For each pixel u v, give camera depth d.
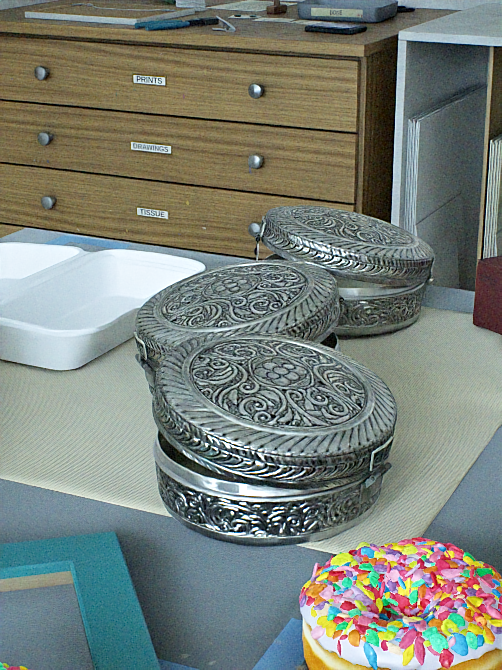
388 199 2.899
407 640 0.528
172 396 0.677
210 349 0.721
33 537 0.688
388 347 0.948
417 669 0.525
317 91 2.704
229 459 0.653
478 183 3.187
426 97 2.815
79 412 0.837
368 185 2.774
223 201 2.878
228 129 2.819
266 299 0.812
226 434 0.653
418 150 2.745
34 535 0.690
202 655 0.587
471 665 0.531
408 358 0.927
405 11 3.130
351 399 0.694
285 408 0.672
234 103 2.795
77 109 2.971
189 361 0.705
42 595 0.634
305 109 2.727
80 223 3.062
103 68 2.909
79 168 3.017
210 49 2.797
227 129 2.820
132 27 2.855
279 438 0.654
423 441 0.797
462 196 3.067
